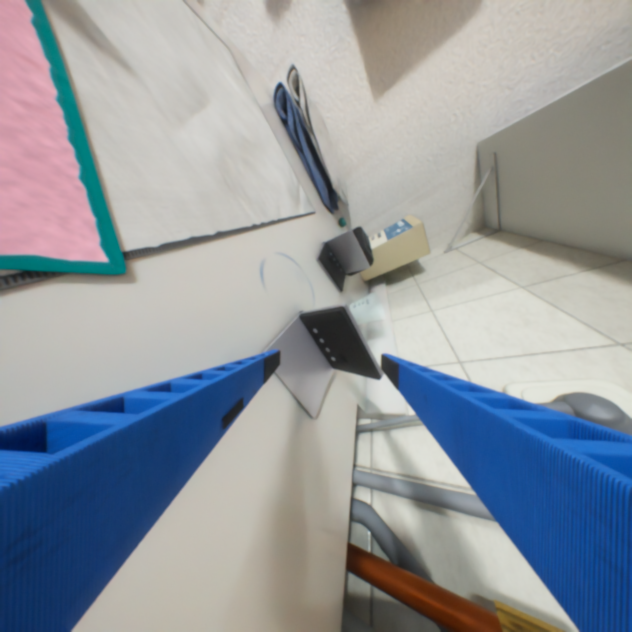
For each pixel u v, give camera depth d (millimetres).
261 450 103
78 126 78
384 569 127
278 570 91
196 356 90
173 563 63
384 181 535
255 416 107
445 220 554
